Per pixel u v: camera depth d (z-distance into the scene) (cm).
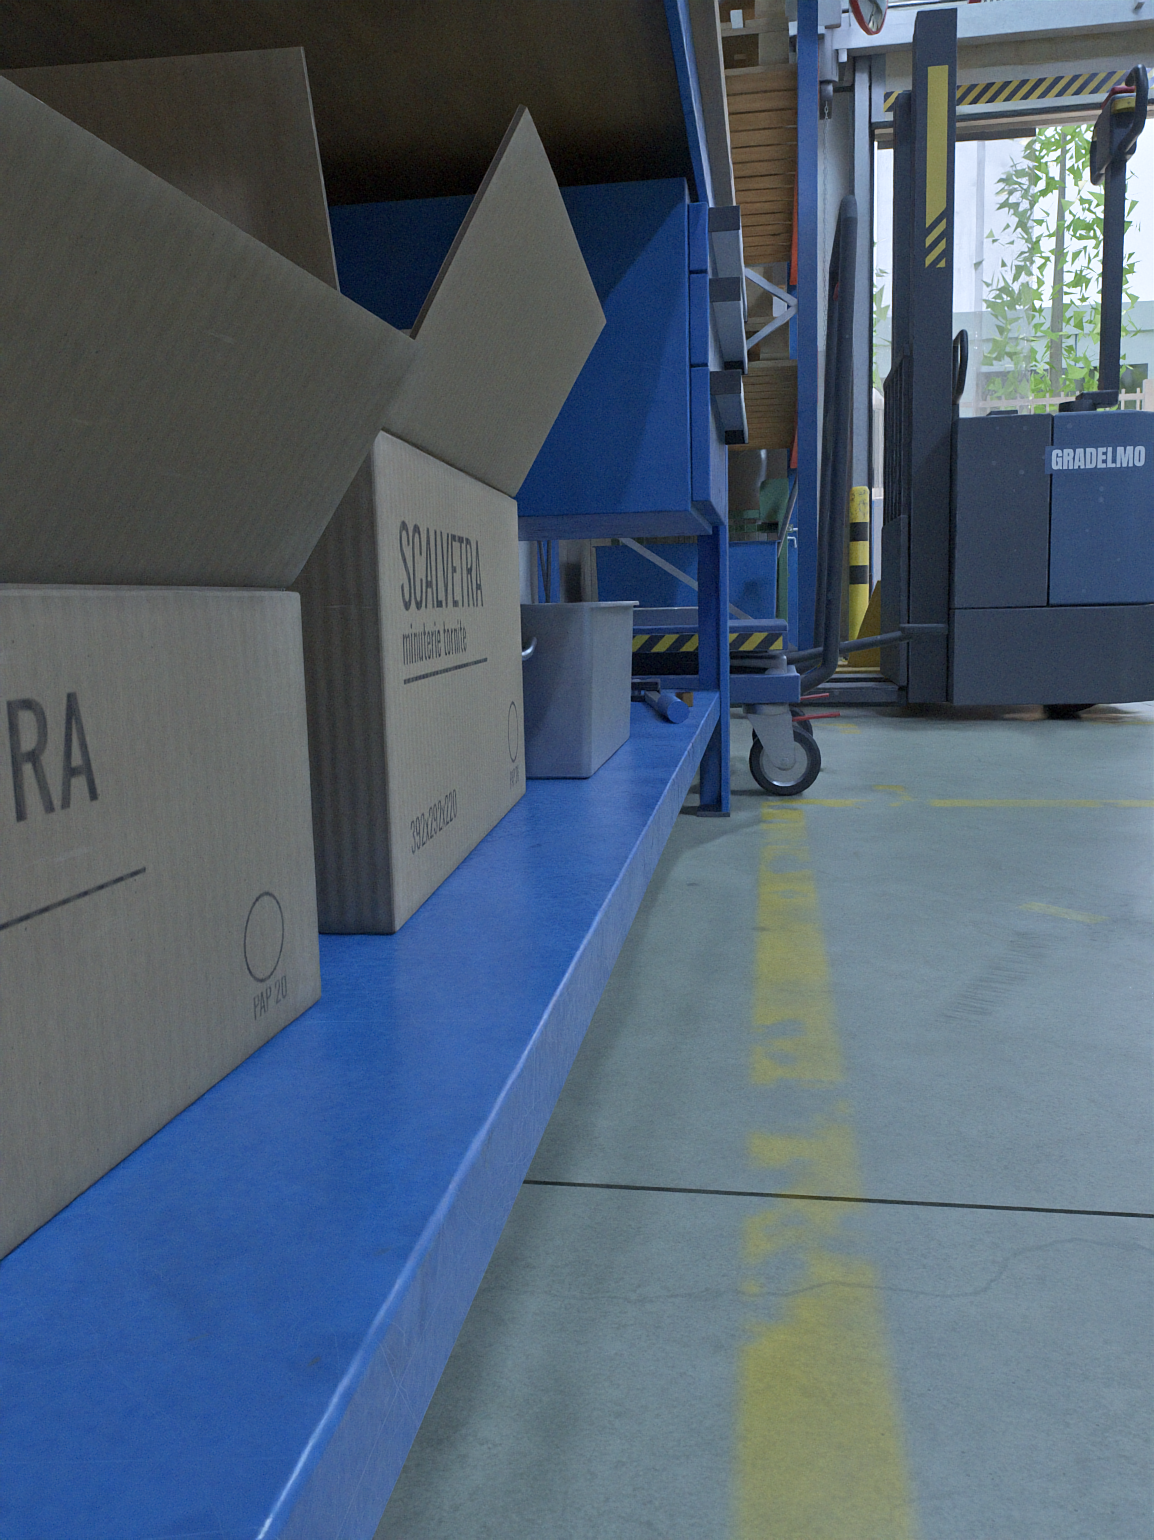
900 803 198.3
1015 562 313.6
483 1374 53.9
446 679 64.0
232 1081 37.1
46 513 26.9
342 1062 38.5
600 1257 63.3
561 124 129.5
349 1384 22.6
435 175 143.9
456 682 66.5
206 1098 35.9
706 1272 61.7
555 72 116.8
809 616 408.2
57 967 28.9
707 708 159.5
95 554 29.7
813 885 143.6
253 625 39.0
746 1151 75.0
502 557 81.5
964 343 404.2
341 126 128.6
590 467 134.3
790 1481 47.0
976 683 318.2
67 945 29.3
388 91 120.1
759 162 479.3
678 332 130.8
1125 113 313.1
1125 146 310.7
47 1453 20.9
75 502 27.6
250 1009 38.8
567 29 108.1
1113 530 308.7
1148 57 595.3
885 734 296.6
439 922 55.2
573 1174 72.6
